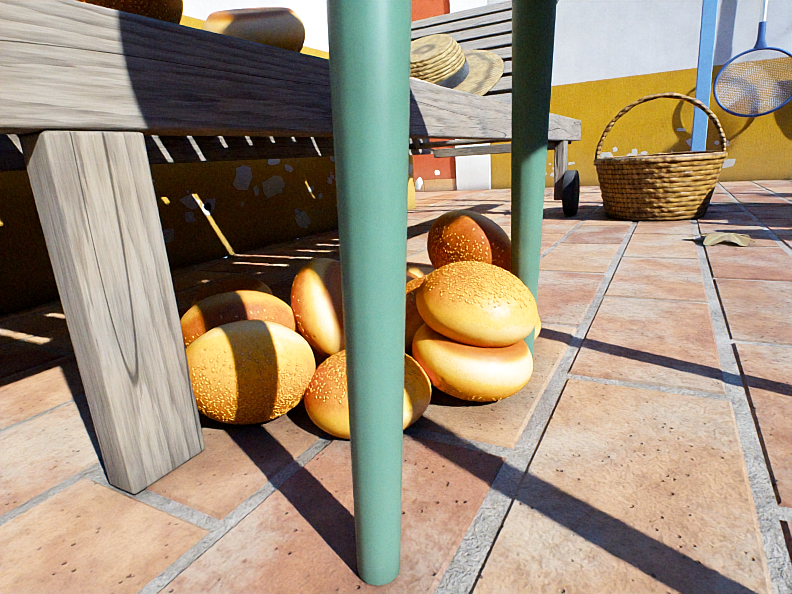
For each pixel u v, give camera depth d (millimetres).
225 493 320
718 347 495
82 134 276
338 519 289
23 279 848
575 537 263
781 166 2321
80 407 457
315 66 449
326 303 417
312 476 331
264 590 243
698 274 766
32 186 279
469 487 310
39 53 254
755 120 2321
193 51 335
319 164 1543
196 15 1113
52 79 260
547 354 503
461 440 365
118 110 293
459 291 378
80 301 287
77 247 278
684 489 292
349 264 201
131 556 270
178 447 348
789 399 384
